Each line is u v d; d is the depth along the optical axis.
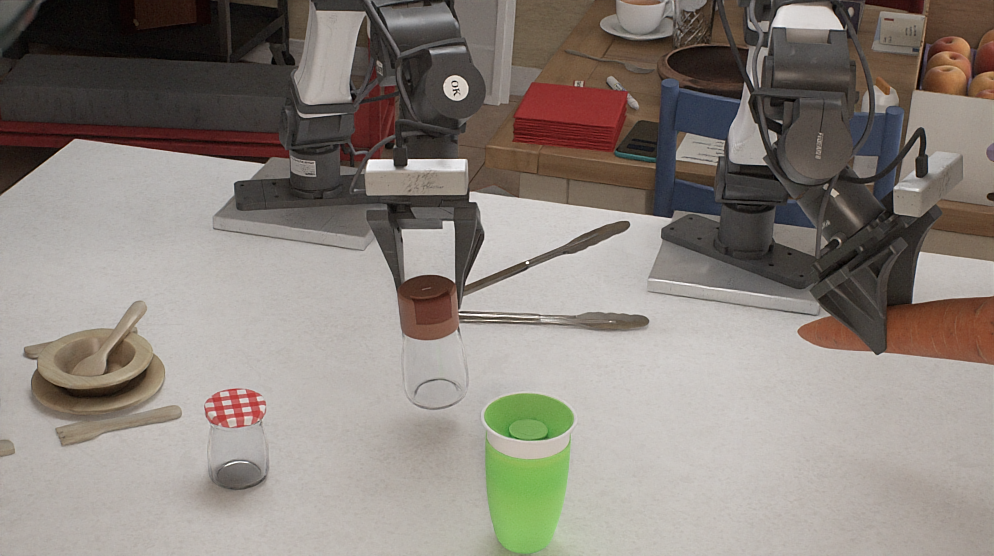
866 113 2.307
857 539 1.468
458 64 1.472
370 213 1.491
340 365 1.716
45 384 1.644
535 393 1.427
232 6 5.016
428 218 1.536
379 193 1.453
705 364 1.738
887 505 1.516
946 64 2.654
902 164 2.479
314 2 1.774
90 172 2.139
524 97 2.703
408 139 1.528
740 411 1.656
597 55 3.023
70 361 1.671
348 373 1.702
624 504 1.507
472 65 1.476
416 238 1.990
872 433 1.625
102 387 1.626
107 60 4.387
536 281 1.897
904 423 1.644
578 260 1.948
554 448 1.375
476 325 1.800
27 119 4.247
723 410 1.657
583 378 1.706
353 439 1.592
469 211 1.485
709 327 1.810
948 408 1.671
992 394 1.698
